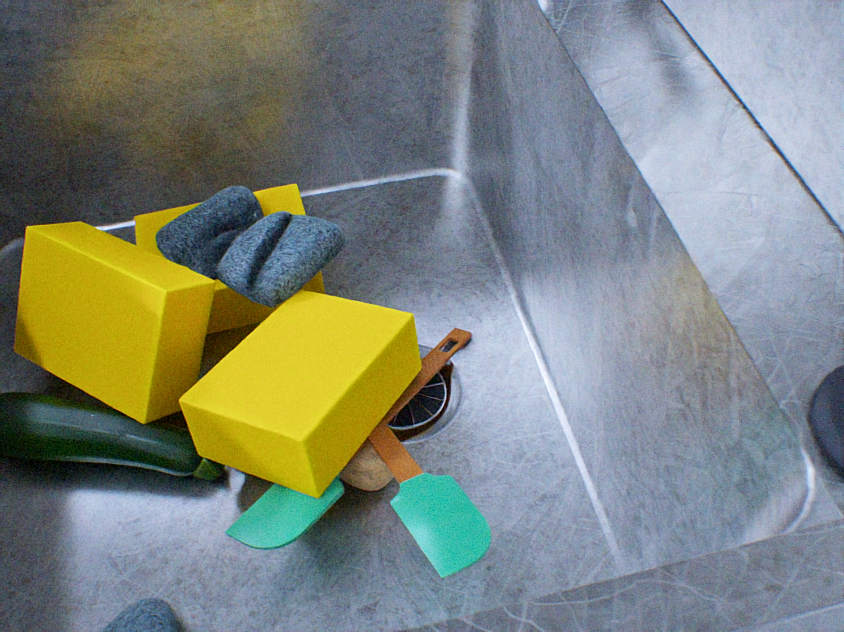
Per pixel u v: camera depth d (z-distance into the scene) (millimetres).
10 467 626
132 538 591
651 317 472
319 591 567
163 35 658
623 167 475
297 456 528
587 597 306
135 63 670
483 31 696
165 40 662
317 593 566
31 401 606
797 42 429
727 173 454
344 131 775
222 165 771
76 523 597
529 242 675
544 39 563
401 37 712
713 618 300
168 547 586
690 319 426
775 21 444
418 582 571
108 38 648
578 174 545
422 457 633
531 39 589
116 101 693
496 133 714
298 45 694
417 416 655
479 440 642
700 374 425
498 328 711
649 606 303
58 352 632
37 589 566
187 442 604
